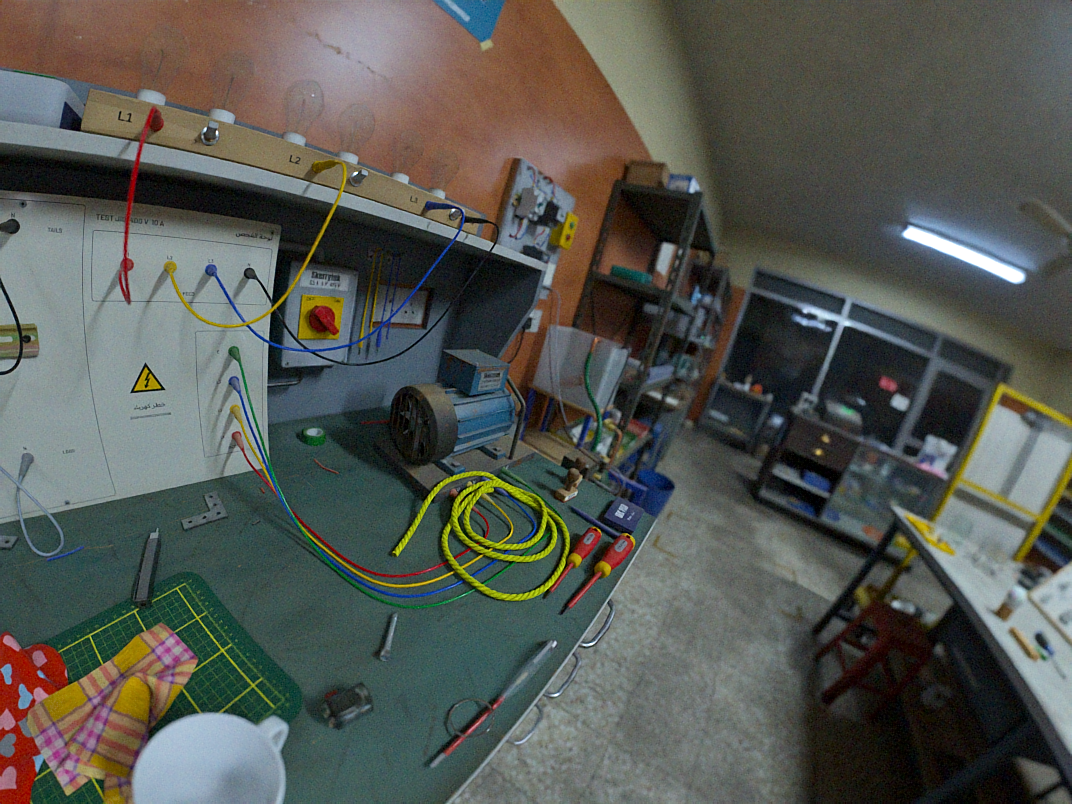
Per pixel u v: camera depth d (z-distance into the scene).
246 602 0.263
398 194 0.440
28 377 0.166
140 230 0.233
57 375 0.194
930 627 1.092
